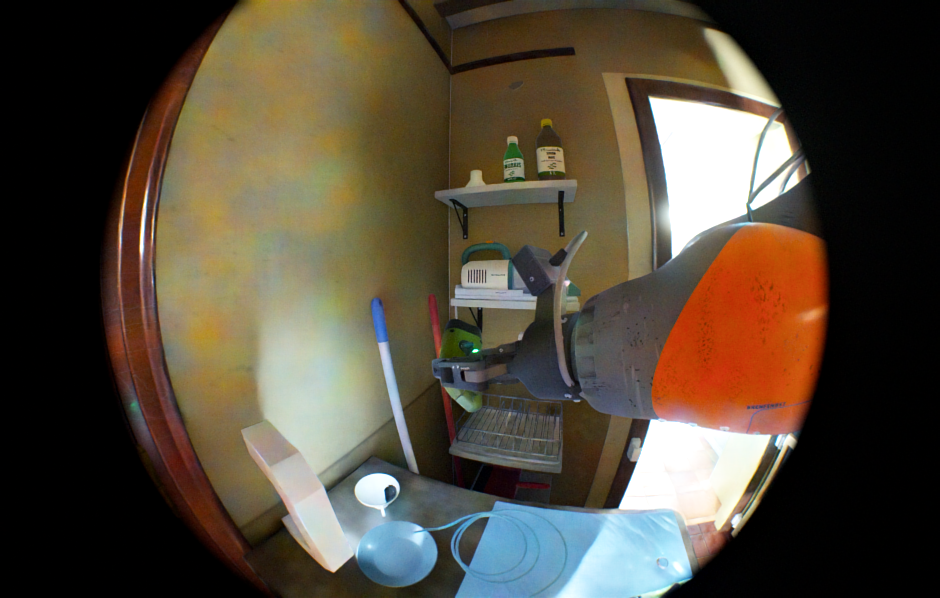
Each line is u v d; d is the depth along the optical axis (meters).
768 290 0.059
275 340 0.314
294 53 0.258
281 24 0.208
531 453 0.606
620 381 0.124
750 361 0.063
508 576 0.200
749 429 0.066
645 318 0.118
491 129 0.840
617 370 0.126
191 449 0.150
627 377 0.121
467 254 0.808
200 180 0.187
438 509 0.337
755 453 0.500
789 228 0.060
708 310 0.086
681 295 0.103
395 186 0.600
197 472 0.146
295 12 0.218
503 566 0.218
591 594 0.145
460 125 0.882
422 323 0.756
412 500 0.354
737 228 0.089
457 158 0.897
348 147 0.433
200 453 0.168
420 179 0.714
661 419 0.113
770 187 0.600
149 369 0.126
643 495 0.967
